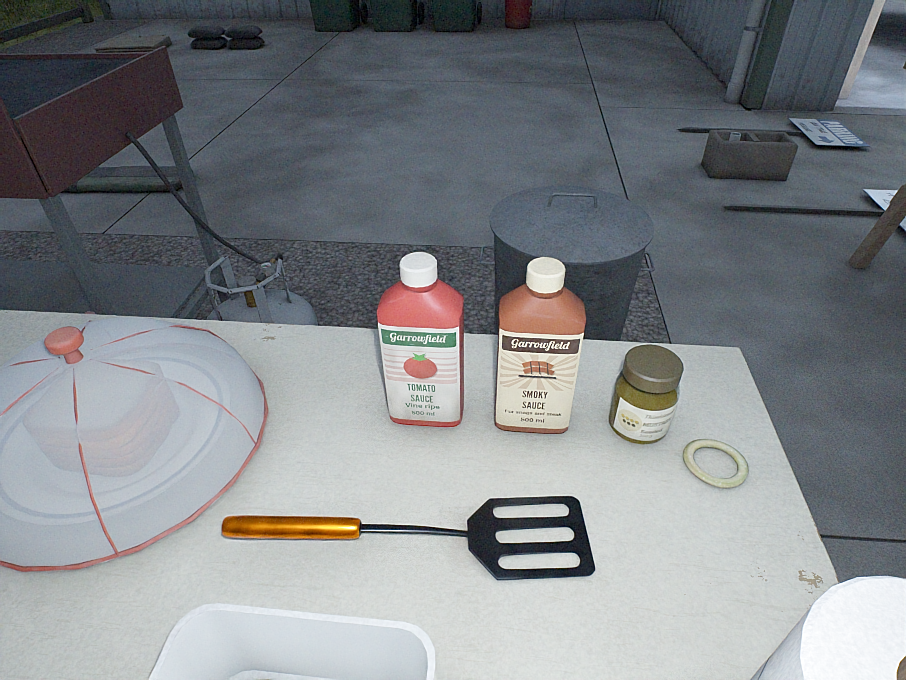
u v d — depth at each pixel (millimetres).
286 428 642
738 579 498
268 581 503
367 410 662
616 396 608
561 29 5805
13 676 442
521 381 579
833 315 2045
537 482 582
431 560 517
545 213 1463
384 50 5194
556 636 464
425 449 617
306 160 3210
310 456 611
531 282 521
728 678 437
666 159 3159
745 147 2845
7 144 1087
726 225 2569
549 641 461
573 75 4479
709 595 488
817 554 515
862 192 2822
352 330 778
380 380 701
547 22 6086
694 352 734
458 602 487
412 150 3302
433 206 2745
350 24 5815
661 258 2356
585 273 1378
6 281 1874
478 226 2586
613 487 576
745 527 538
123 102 1356
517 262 1435
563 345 545
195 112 3907
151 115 1465
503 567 511
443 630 469
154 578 506
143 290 1820
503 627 470
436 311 539
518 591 494
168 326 634
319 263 2361
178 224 2643
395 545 529
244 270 2328
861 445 1582
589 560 512
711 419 645
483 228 2571
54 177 1162
